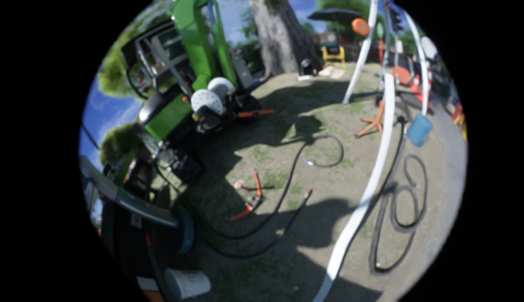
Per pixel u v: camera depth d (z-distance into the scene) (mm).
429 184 325
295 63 2728
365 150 858
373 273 229
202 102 753
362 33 480
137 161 853
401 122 829
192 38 533
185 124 1121
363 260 358
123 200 253
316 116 1358
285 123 1455
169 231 653
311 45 2440
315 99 1633
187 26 392
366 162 791
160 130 906
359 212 452
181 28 379
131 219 321
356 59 3263
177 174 961
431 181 317
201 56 730
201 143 1927
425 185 348
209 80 938
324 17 2135
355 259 392
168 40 530
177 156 1043
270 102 2002
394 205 454
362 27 414
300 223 703
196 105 771
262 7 1396
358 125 1056
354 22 411
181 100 978
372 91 1383
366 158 811
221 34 609
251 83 1366
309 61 2152
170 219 616
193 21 369
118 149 1686
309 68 2288
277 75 3262
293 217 730
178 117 1017
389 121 389
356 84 1656
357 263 364
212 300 295
